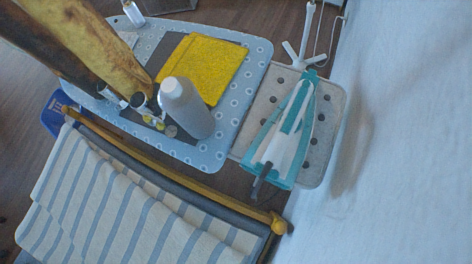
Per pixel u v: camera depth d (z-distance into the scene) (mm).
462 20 159
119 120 519
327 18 1599
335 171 465
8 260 1316
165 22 610
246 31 1647
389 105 274
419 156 163
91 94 496
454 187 115
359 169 320
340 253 247
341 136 531
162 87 304
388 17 366
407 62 241
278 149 322
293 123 323
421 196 142
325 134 458
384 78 324
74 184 854
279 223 643
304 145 389
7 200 1501
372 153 288
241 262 664
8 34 270
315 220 453
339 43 1331
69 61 375
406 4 288
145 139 491
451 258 102
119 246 737
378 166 251
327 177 518
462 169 115
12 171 1599
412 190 156
